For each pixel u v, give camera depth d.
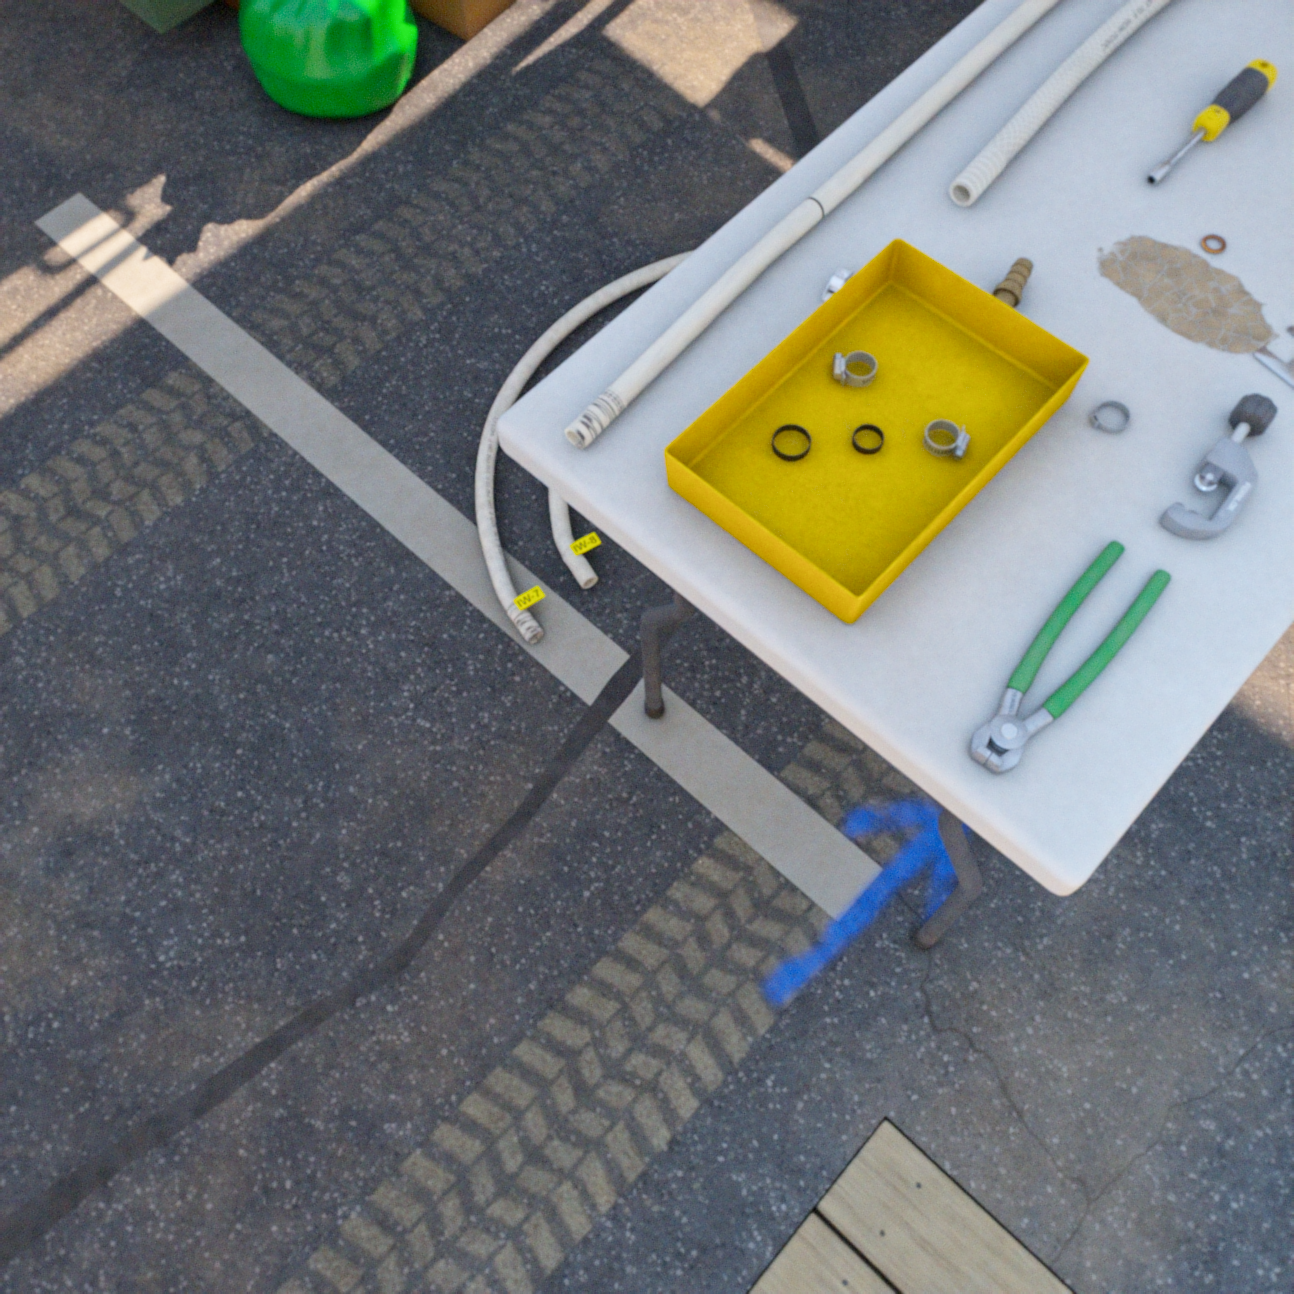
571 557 1.840
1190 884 1.633
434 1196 1.488
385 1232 1.472
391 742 1.746
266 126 2.285
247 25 2.171
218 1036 1.575
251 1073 1.554
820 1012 1.571
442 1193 1.489
